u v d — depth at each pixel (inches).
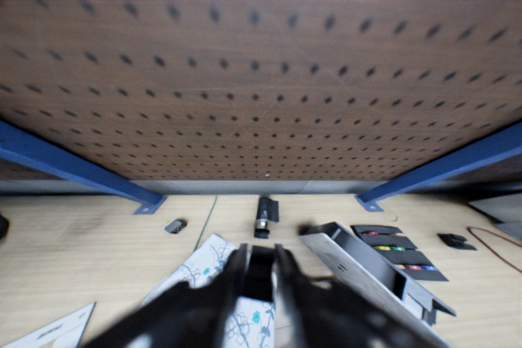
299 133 5.38
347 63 3.27
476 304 6.42
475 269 7.75
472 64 3.35
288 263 2.50
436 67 3.39
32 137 4.94
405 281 4.40
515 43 3.00
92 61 3.12
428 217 11.01
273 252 3.13
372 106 4.35
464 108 4.50
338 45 2.96
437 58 3.22
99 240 8.42
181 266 6.83
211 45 2.91
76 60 3.09
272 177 9.07
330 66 3.32
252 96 3.96
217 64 3.23
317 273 7.30
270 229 9.53
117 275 6.91
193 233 9.06
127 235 8.77
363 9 2.50
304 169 8.14
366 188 13.62
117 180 7.94
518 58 3.26
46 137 5.26
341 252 5.28
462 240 8.63
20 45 2.84
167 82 3.56
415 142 6.06
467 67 3.40
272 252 3.12
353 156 6.97
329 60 3.20
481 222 10.75
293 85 3.70
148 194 10.20
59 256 7.57
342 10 2.51
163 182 11.17
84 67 3.22
